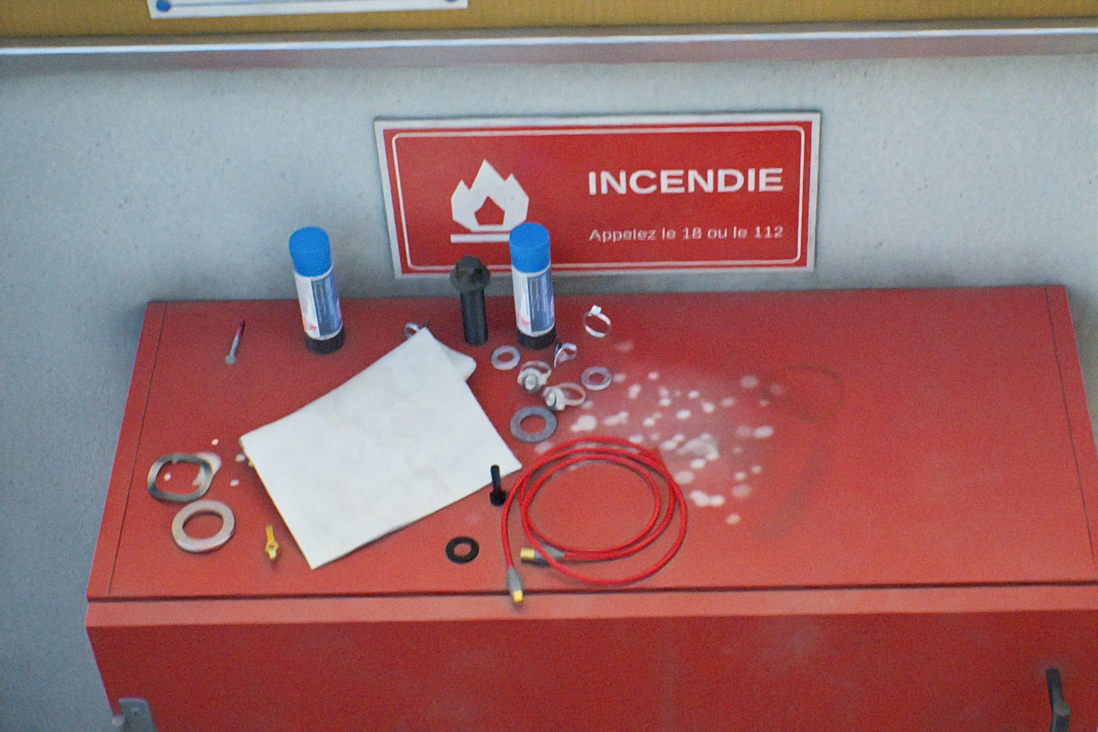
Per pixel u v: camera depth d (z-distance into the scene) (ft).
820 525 4.712
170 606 4.609
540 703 4.773
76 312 5.233
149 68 4.634
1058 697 4.642
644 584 4.613
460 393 4.924
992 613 4.572
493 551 4.680
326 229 5.059
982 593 4.595
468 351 5.077
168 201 4.998
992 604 4.575
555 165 4.913
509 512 4.751
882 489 4.776
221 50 4.603
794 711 4.799
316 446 4.807
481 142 4.866
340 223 5.047
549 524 4.727
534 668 4.688
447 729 4.835
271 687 4.727
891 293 5.180
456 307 5.174
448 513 4.752
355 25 4.612
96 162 4.918
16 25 4.606
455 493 4.784
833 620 4.584
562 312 5.157
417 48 4.603
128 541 4.716
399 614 4.585
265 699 4.756
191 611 4.599
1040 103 4.822
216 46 4.601
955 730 4.850
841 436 4.881
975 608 4.569
